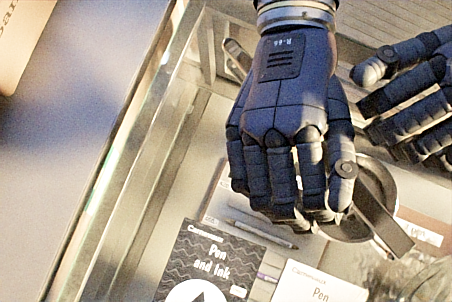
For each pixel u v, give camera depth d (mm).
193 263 1146
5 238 951
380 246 900
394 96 538
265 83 574
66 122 972
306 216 570
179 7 1254
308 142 544
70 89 978
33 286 942
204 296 1138
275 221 590
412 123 537
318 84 560
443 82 526
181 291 1140
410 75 532
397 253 844
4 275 944
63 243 956
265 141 555
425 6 1669
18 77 971
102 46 986
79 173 963
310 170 545
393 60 534
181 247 1149
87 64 983
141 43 987
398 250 844
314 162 544
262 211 576
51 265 947
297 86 559
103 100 976
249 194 589
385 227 849
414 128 538
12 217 955
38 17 956
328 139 558
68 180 961
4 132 971
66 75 981
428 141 541
